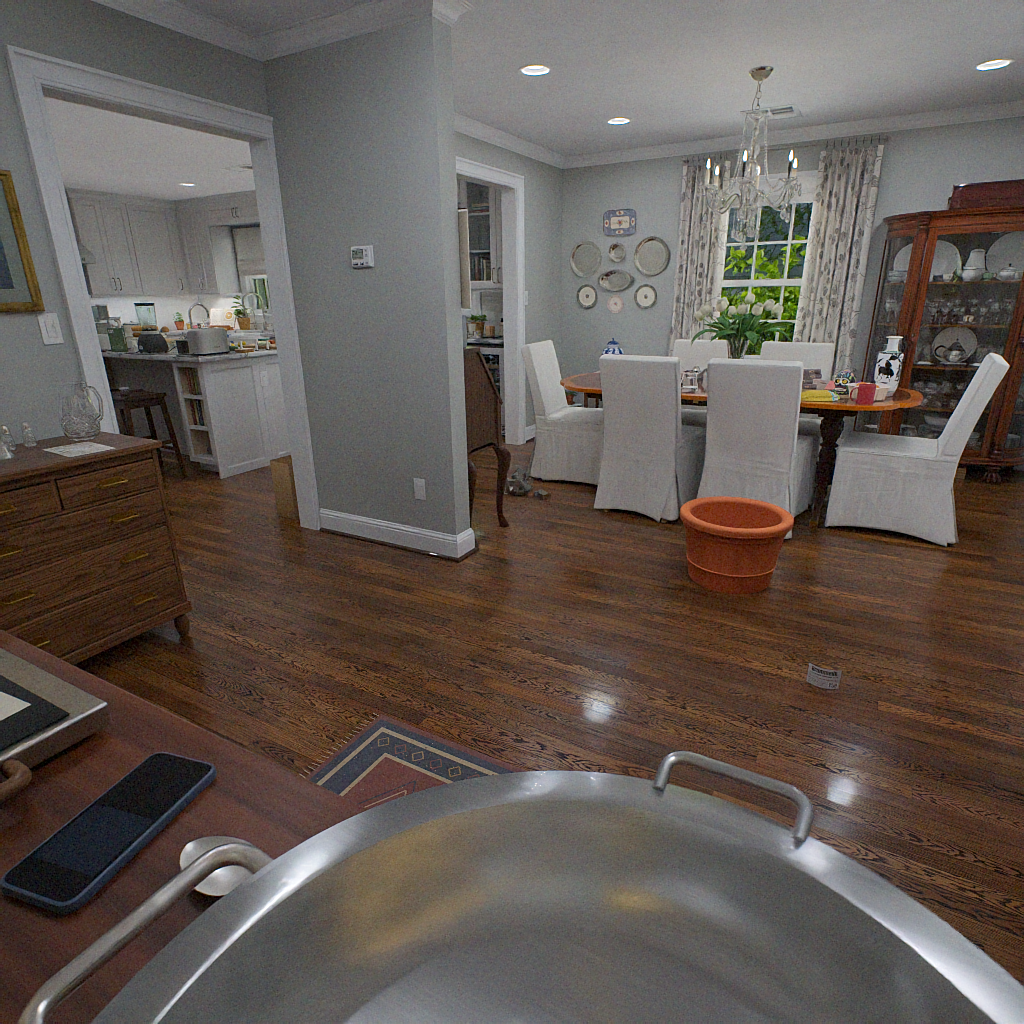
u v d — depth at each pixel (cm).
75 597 220.2
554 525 379.4
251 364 493.6
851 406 321.7
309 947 25.2
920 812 168.6
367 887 26.7
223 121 286.1
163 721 65.8
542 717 208.4
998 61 341.6
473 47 308.0
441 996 25.4
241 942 22.8
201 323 792.2
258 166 316.4
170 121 274.8
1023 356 417.9
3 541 198.8
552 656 243.2
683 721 205.5
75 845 49.8
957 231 415.5
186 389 485.1
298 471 369.7
